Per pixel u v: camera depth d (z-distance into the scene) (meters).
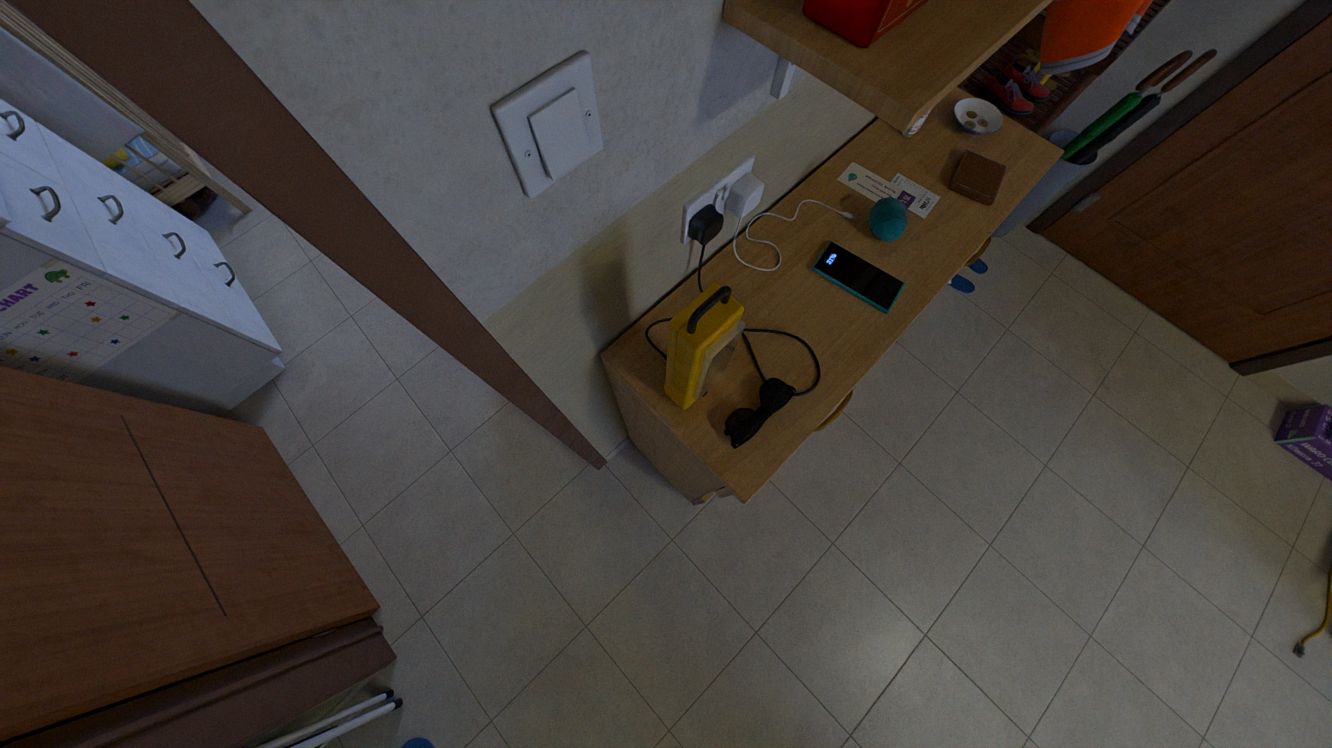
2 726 0.543
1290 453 1.470
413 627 1.342
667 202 0.533
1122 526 1.400
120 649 0.714
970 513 1.429
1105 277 1.743
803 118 0.642
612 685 1.278
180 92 0.166
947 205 0.809
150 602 0.810
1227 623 1.289
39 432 0.877
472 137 0.282
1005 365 1.614
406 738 1.236
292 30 0.182
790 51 0.340
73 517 0.810
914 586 1.355
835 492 1.465
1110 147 1.452
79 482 0.870
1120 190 1.510
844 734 1.220
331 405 1.611
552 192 0.375
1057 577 1.351
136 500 0.946
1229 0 1.072
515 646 1.319
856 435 1.532
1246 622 1.288
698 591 1.366
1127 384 1.577
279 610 1.038
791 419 0.668
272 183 0.211
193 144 0.179
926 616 1.323
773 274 0.761
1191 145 1.300
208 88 0.171
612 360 0.709
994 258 1.785
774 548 1.407
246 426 1.497
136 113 1.562
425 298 0.345
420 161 0.268
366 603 1.313
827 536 1.415
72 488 0.849
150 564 0.865
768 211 0.811
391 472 1.518
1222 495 1.426
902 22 0.337
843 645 1.302
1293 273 1.306
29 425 0.871
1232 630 1.282
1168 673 1.247
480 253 0.365
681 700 1.261
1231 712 1.207
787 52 0.342
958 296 1.723
